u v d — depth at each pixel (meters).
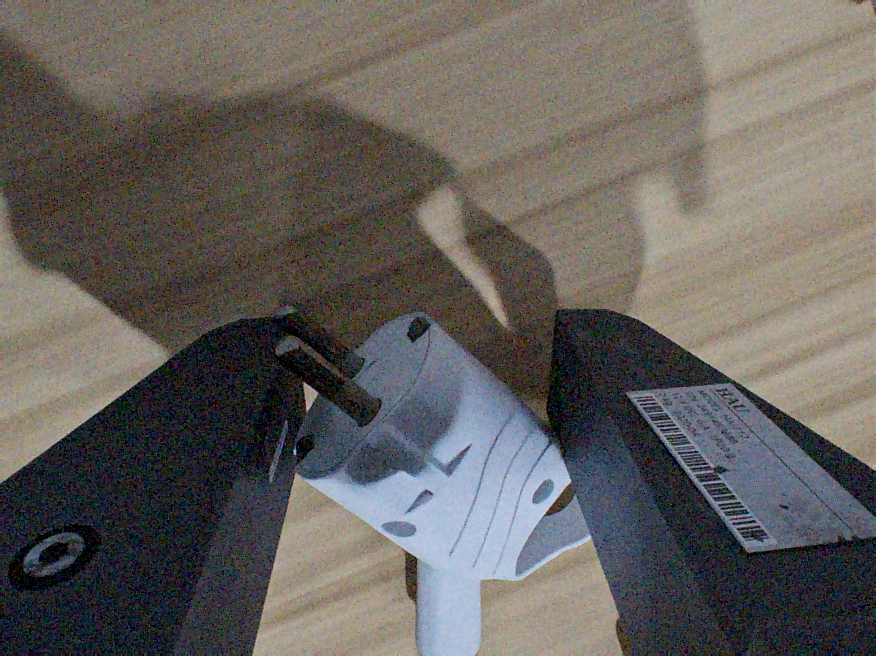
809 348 0.132
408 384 0.093
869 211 0.129
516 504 0.107
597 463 0.092
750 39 0.123
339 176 0.121
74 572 0.062
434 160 0.122
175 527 0.067
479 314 0.127
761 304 0.130
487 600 0.135
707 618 0.059
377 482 0.093
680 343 0.130
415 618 0.135
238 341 0.104
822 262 0.130
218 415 0.085
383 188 0.122
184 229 0.121
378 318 0.126
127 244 0.121
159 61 0.117
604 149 0.124
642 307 0.129
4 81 0.115
